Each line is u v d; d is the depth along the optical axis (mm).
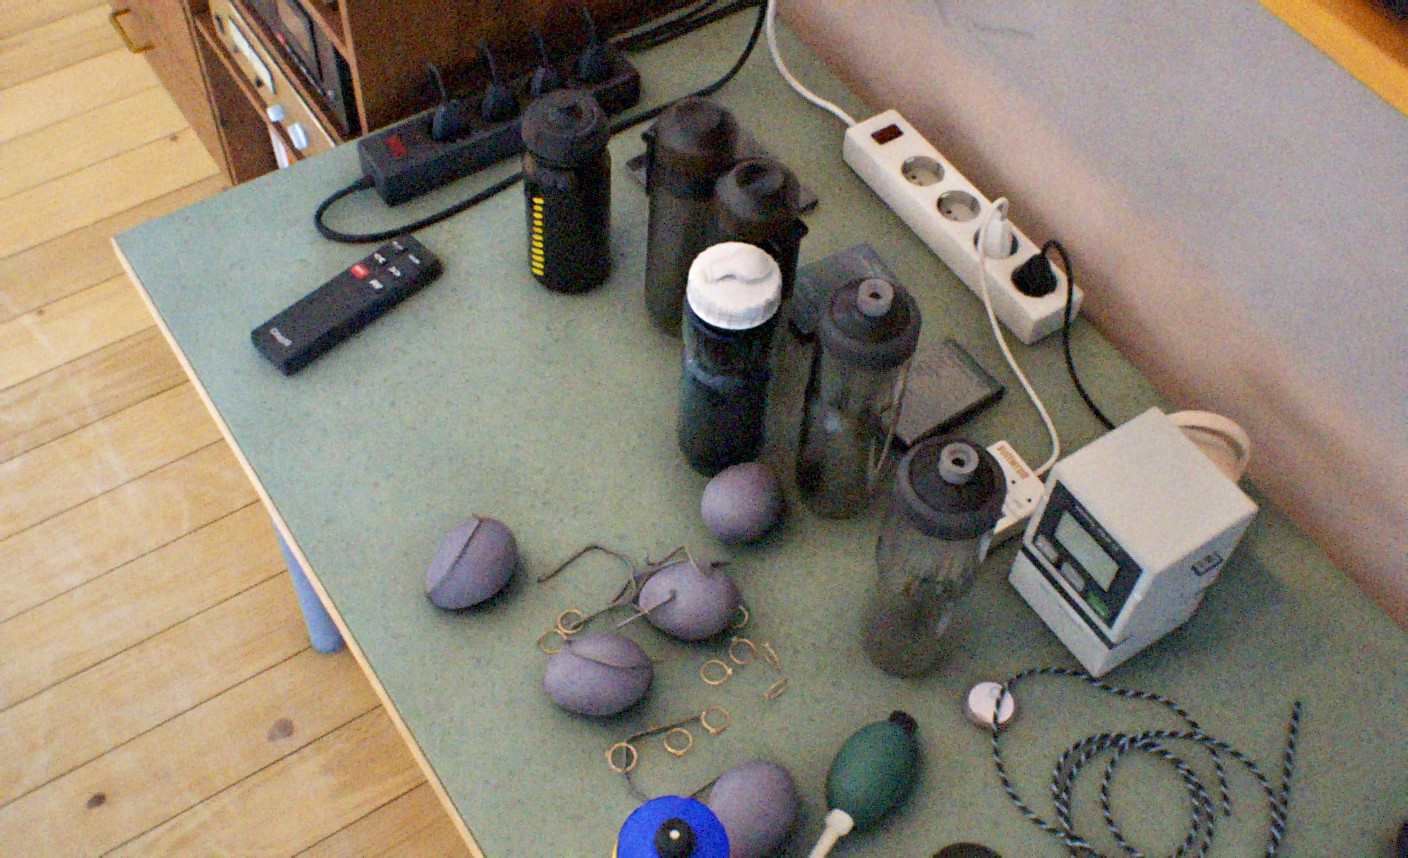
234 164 2230
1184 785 1130
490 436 1287
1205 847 1099
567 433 1292
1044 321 1343
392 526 1233
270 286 1373
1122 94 1266
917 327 1083
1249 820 1116
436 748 1125
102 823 1842
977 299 1395
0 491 2105
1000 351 1361
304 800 1868
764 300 1095
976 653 1187
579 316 1366
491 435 1288
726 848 896
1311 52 1083
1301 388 1239
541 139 1240
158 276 1374
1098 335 1375
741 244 1124
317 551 1217
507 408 1305
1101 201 1348
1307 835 1111
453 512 1243
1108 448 1100
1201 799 1124
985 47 1391
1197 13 1157
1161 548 1053
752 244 1159
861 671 1174
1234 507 1075
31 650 1969
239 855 1826
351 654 1983
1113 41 1247
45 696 1933
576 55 1504
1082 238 1393
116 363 2238
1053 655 1188
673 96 1534
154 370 2234
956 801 1117
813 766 1128
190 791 1869
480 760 1121
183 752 1897
